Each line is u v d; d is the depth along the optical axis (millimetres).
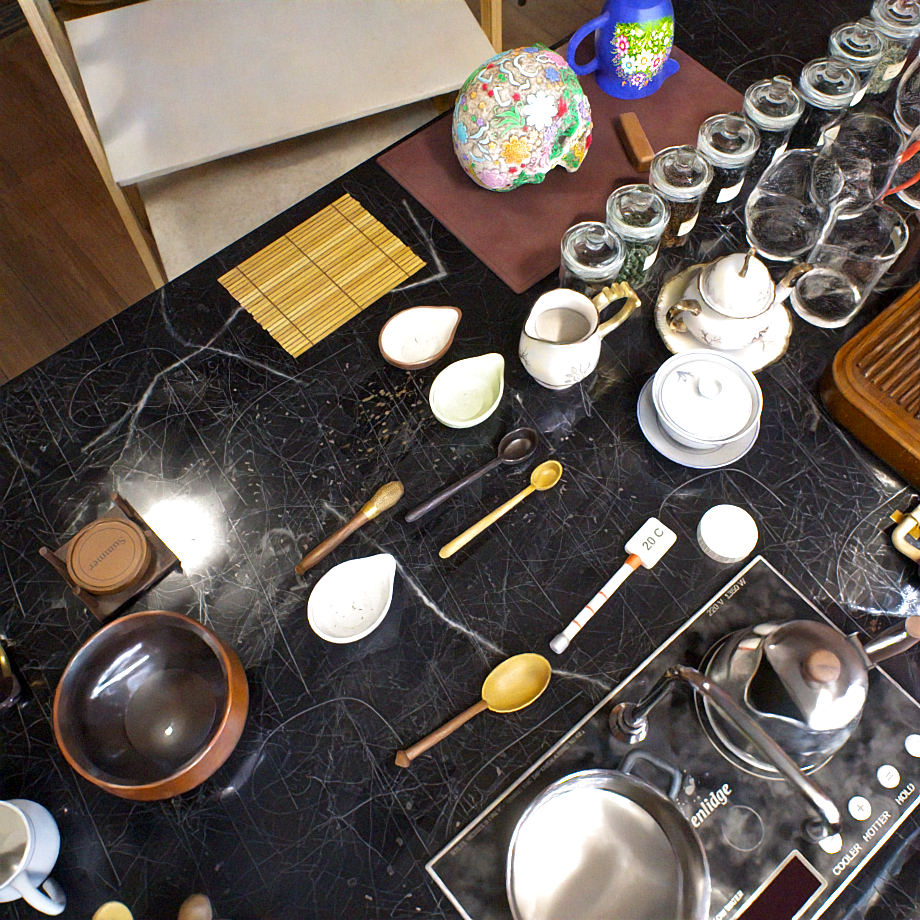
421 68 1662
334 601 874
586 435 964
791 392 989
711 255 1072
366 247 1072
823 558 904
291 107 1616
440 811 797
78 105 1483
